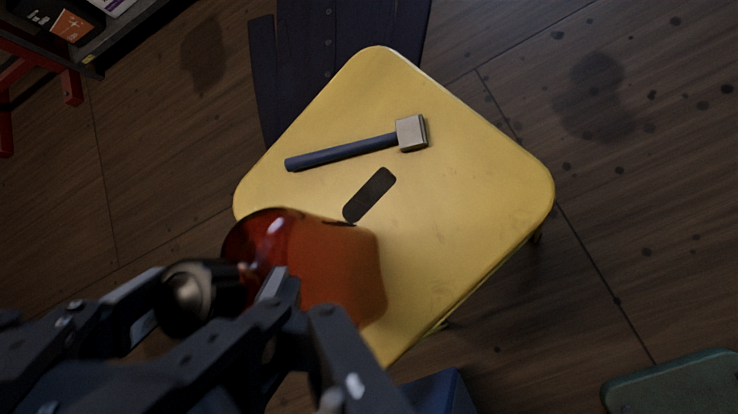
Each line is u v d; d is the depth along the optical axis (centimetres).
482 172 30.5
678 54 83.5
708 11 82.9
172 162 132.9
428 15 106.3
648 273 78.1
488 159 30.5
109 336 10.8
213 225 121.1
